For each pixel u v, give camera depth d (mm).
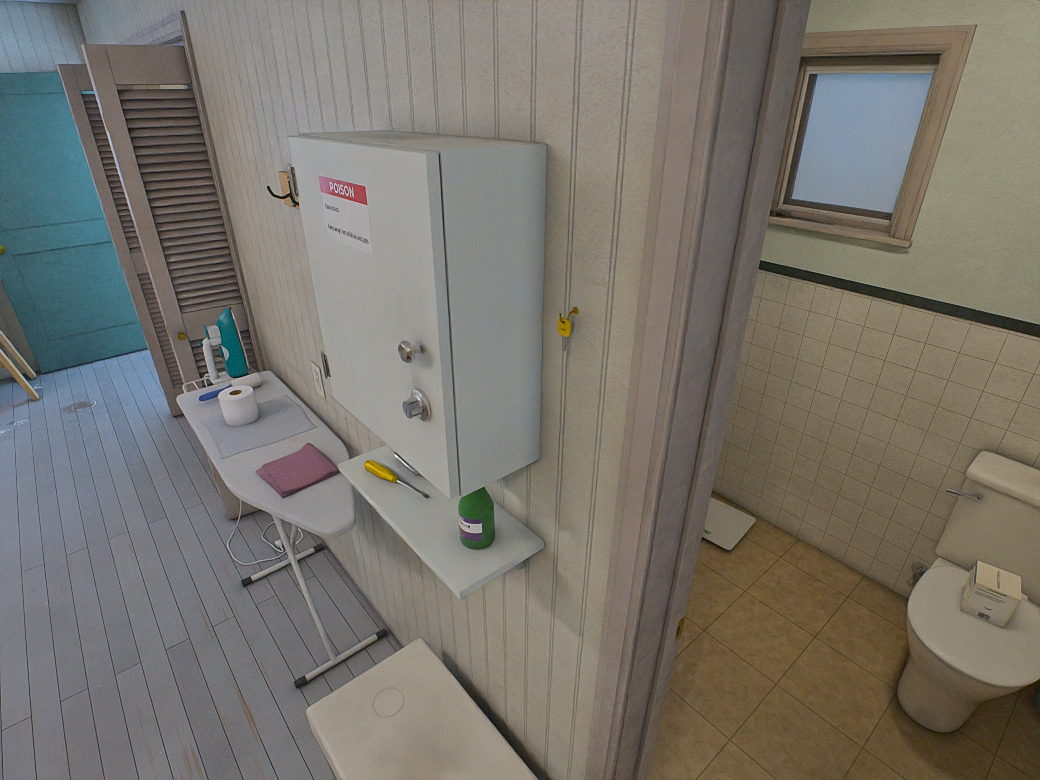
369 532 1971
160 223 2083
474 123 852
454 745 1412
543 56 708
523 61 736
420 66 912
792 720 1850
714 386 753
